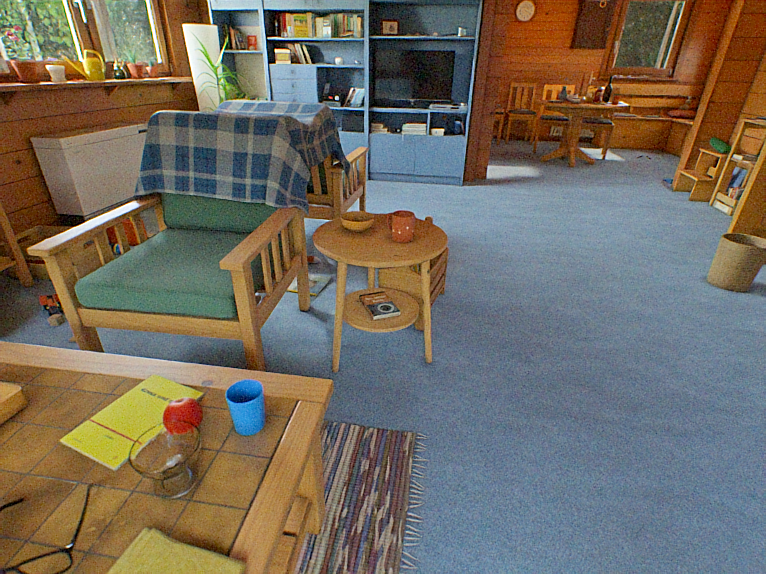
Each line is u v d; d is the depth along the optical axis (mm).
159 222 1938
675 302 2208
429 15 3925
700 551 1067
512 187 4269
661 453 1338
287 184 1760
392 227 1477
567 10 6144
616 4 6001
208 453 760
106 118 3293
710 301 2224
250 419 778
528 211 3565
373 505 1158
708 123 3972
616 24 6157
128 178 3246
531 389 1594
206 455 757
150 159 1765
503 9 3844
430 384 1610
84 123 3102
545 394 1571
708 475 1268
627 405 1526
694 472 1276
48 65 2765
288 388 915
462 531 1103
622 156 5878
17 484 699
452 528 1110
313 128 1977
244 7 3872
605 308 2142
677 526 1124
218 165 1758
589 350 1820
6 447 765
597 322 2022
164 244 1714
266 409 859
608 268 2572
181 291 1381
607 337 1911
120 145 3137
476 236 3021
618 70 6396
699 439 1391
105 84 3073
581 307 2147
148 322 1453
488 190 4151
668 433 1412
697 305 2184
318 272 2460
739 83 3789
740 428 1436
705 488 1228
